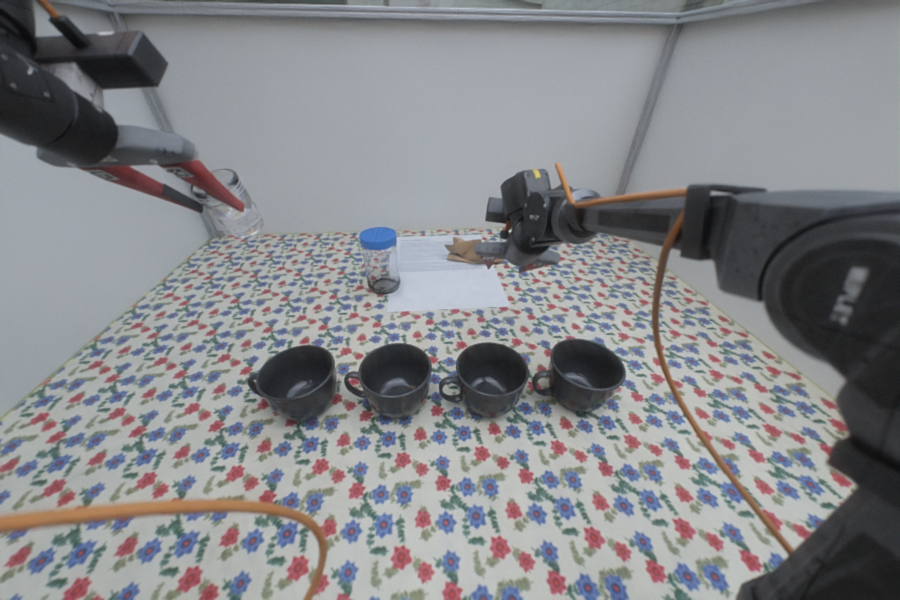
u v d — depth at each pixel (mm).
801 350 138
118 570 367
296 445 489
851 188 531
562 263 952
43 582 358
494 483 446
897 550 129
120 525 402
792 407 551
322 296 806
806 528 405
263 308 765
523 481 449
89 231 677
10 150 551
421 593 352
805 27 582
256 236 1087
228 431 507
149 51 259
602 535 398
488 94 914
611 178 1089
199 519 408
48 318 595
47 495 430
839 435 509
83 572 365
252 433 504
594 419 529
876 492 125
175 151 278
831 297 126
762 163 664
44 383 580
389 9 775
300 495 432
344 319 734
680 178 871
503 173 1049
